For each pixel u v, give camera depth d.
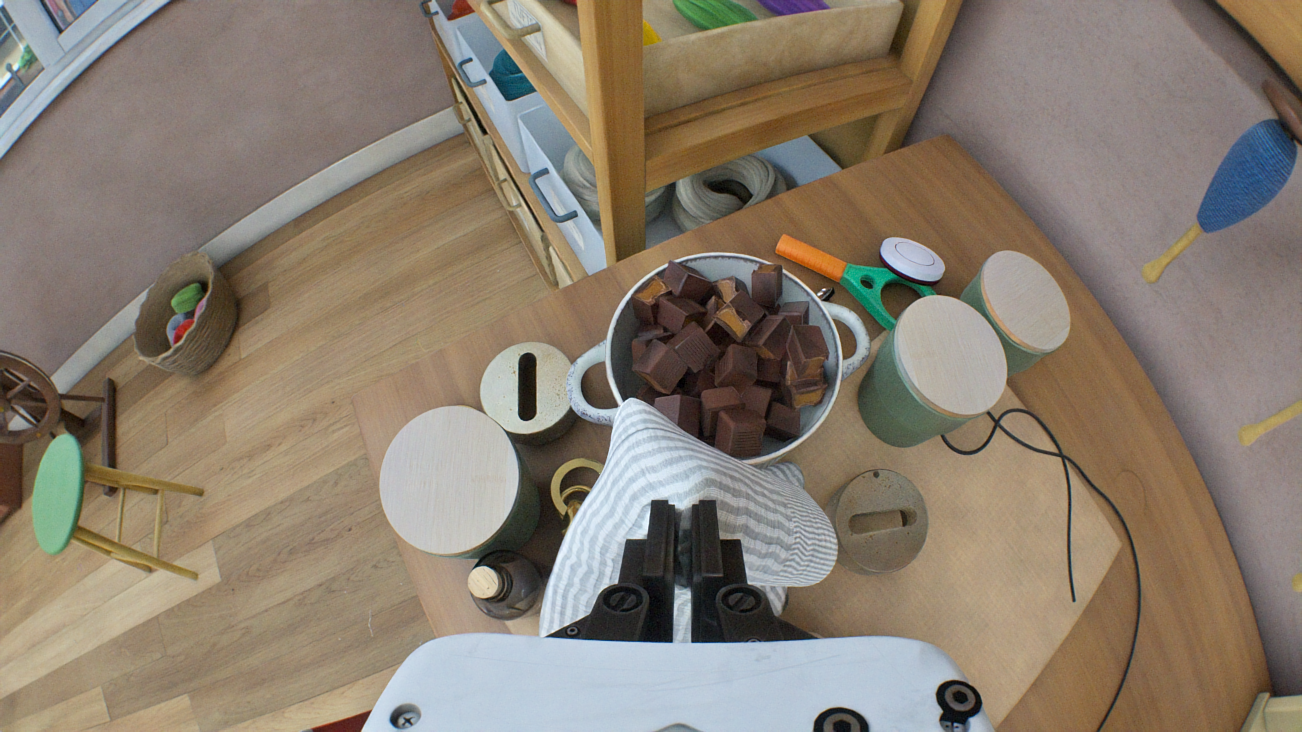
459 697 0.066
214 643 0.937
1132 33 0.256
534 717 0.063
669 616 0.121
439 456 0.265
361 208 1.506
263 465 1.149
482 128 1.505
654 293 0.336
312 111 1.245
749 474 0.195
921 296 0.416
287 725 0.873
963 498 0.339
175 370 1.169
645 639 0.111
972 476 0.346
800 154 0.759
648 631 0.111
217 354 1.263
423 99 1.450
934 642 0.297
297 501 1.115
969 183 0.479
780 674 0.071
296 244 1.455
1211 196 0.211
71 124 0.687
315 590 1.026
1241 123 0.196
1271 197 0.161
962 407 0.270
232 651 0.935
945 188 0.473
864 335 0.333
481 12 0.540
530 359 0.375
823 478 0.348
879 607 0.310
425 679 0.070
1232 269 0.261
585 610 0.231
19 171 0.616
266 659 0.939
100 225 0.972
